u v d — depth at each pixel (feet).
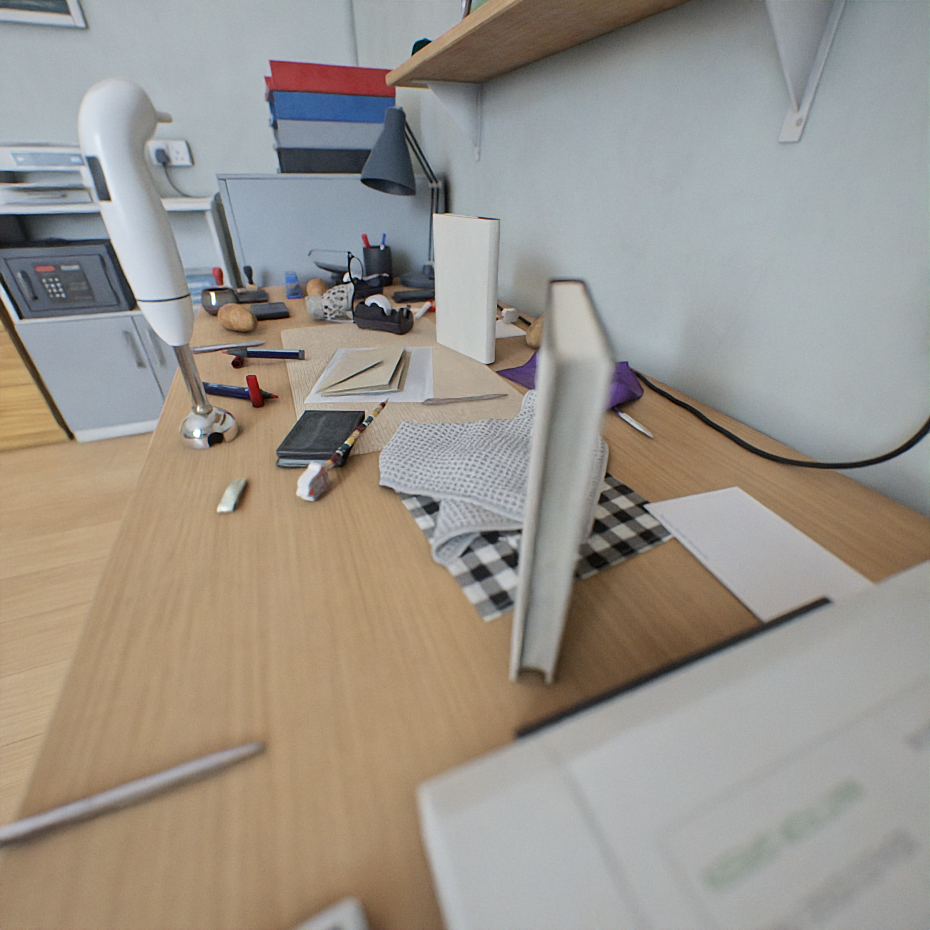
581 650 1.008
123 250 1.382
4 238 5.707
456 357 2.587
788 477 1.587
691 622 1.072
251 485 1.540
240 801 0.764
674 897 0.492
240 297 3.842
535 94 2.914
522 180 3.251
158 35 5.827
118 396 6.422
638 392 2.174
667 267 2.221
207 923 0.640
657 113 2.099
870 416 1.554
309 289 3.573
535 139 3.010
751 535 1.322
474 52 2.629
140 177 1.323
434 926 0.638
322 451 1.621
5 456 6.265
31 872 0.686
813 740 0.624
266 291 3.954
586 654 1.000
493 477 1.454
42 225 6.247
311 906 0.655
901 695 0.676
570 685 0.939
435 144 4.587
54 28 5.486
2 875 0.683
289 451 1.623
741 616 1.087
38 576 4.400
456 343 2.649
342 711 0.893
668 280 2.231
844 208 1.505
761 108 1.680
